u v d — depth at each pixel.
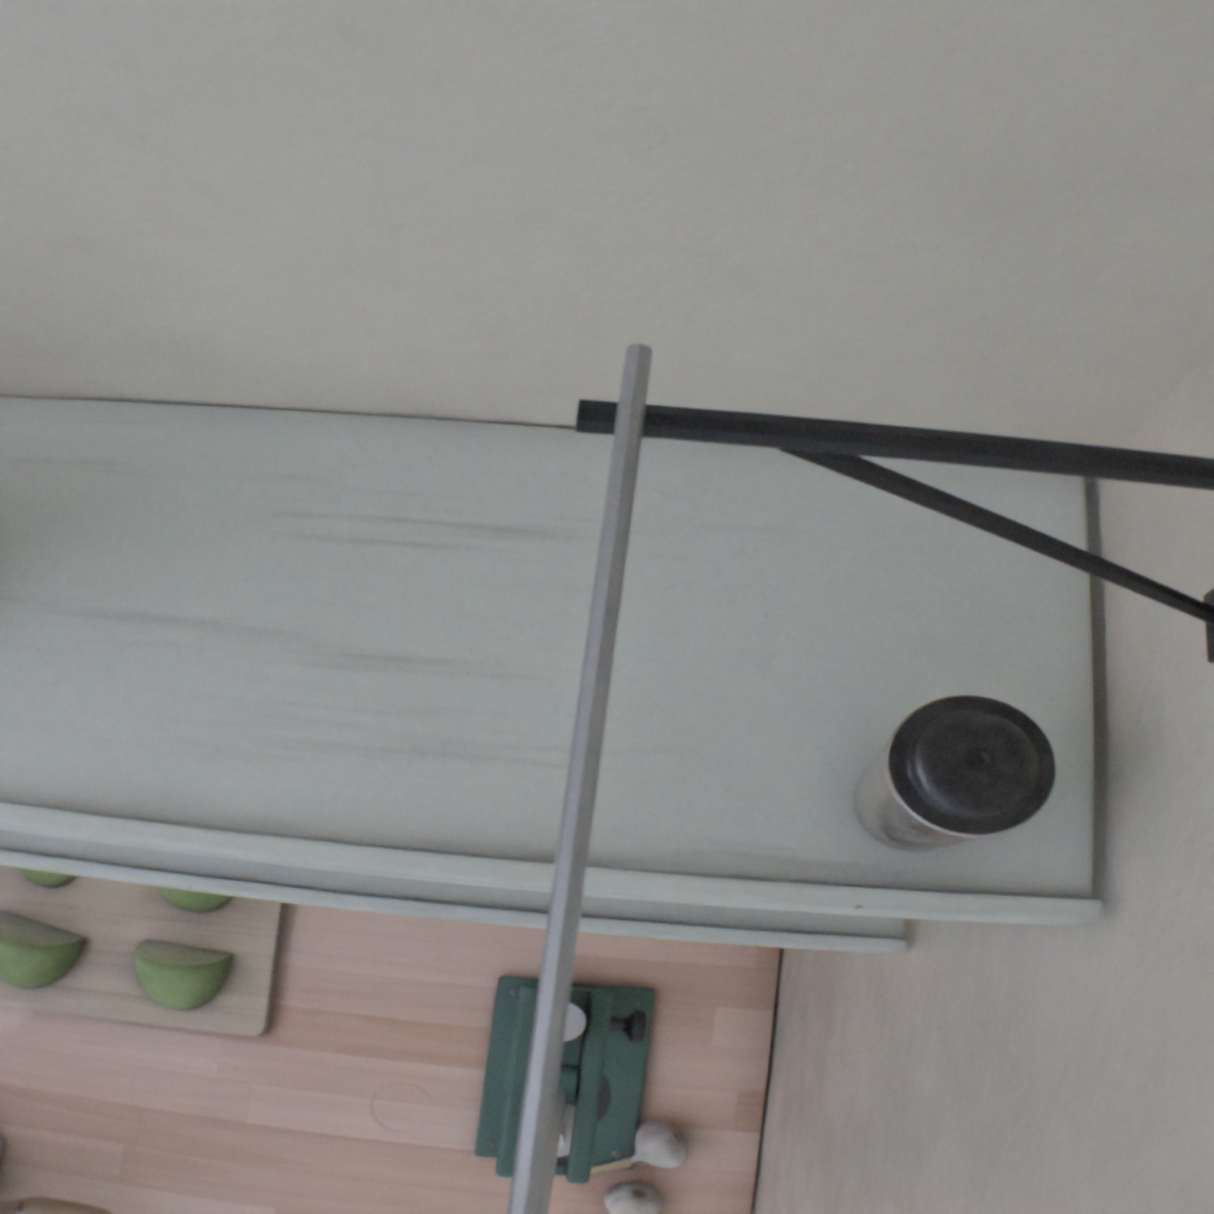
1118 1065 0.349
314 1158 1.005
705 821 0.393
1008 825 0.325
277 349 0.412
